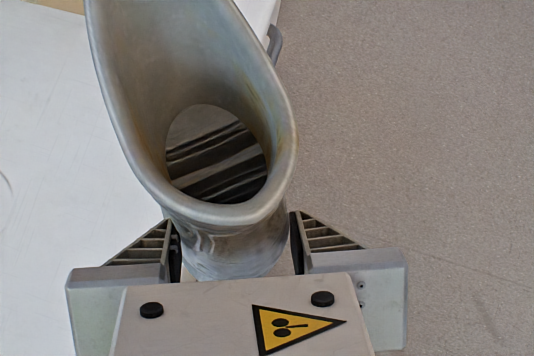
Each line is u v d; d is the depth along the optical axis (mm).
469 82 1546
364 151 1498
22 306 531
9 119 561
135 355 191
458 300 1444
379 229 1465
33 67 571
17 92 566
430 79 1542
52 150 558
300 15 1554
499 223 1484
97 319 235
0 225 543
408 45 1555
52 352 525
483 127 1526
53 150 558
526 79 1557
